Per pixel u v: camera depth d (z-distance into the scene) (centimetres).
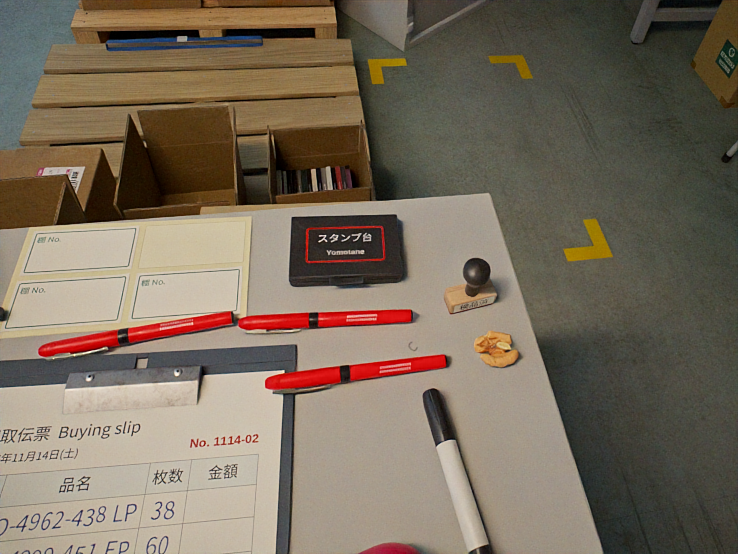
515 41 229.6
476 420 46.7
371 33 223.2
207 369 46.7
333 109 178.3
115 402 44.0
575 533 42.2
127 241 53.7
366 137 172.2
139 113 131.9
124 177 120.8
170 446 42.7
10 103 180.7
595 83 217.8
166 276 51.8
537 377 49.5
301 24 202.5
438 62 216.0
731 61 210.4
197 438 43.3
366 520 41.4
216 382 46.1
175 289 51.1
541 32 235.5
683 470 130.8
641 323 154.0
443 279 54.8
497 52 223.8
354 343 49.8
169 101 174.9
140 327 47.5
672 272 165.7
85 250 52.6
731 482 130.3
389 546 38.0
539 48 228.3
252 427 44.2
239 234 55.5
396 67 211.6
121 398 44.1
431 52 219.5
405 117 195.2
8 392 44.0
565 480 44.5
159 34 209.6
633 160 193.4
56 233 53.4
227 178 150.2
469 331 51.6
